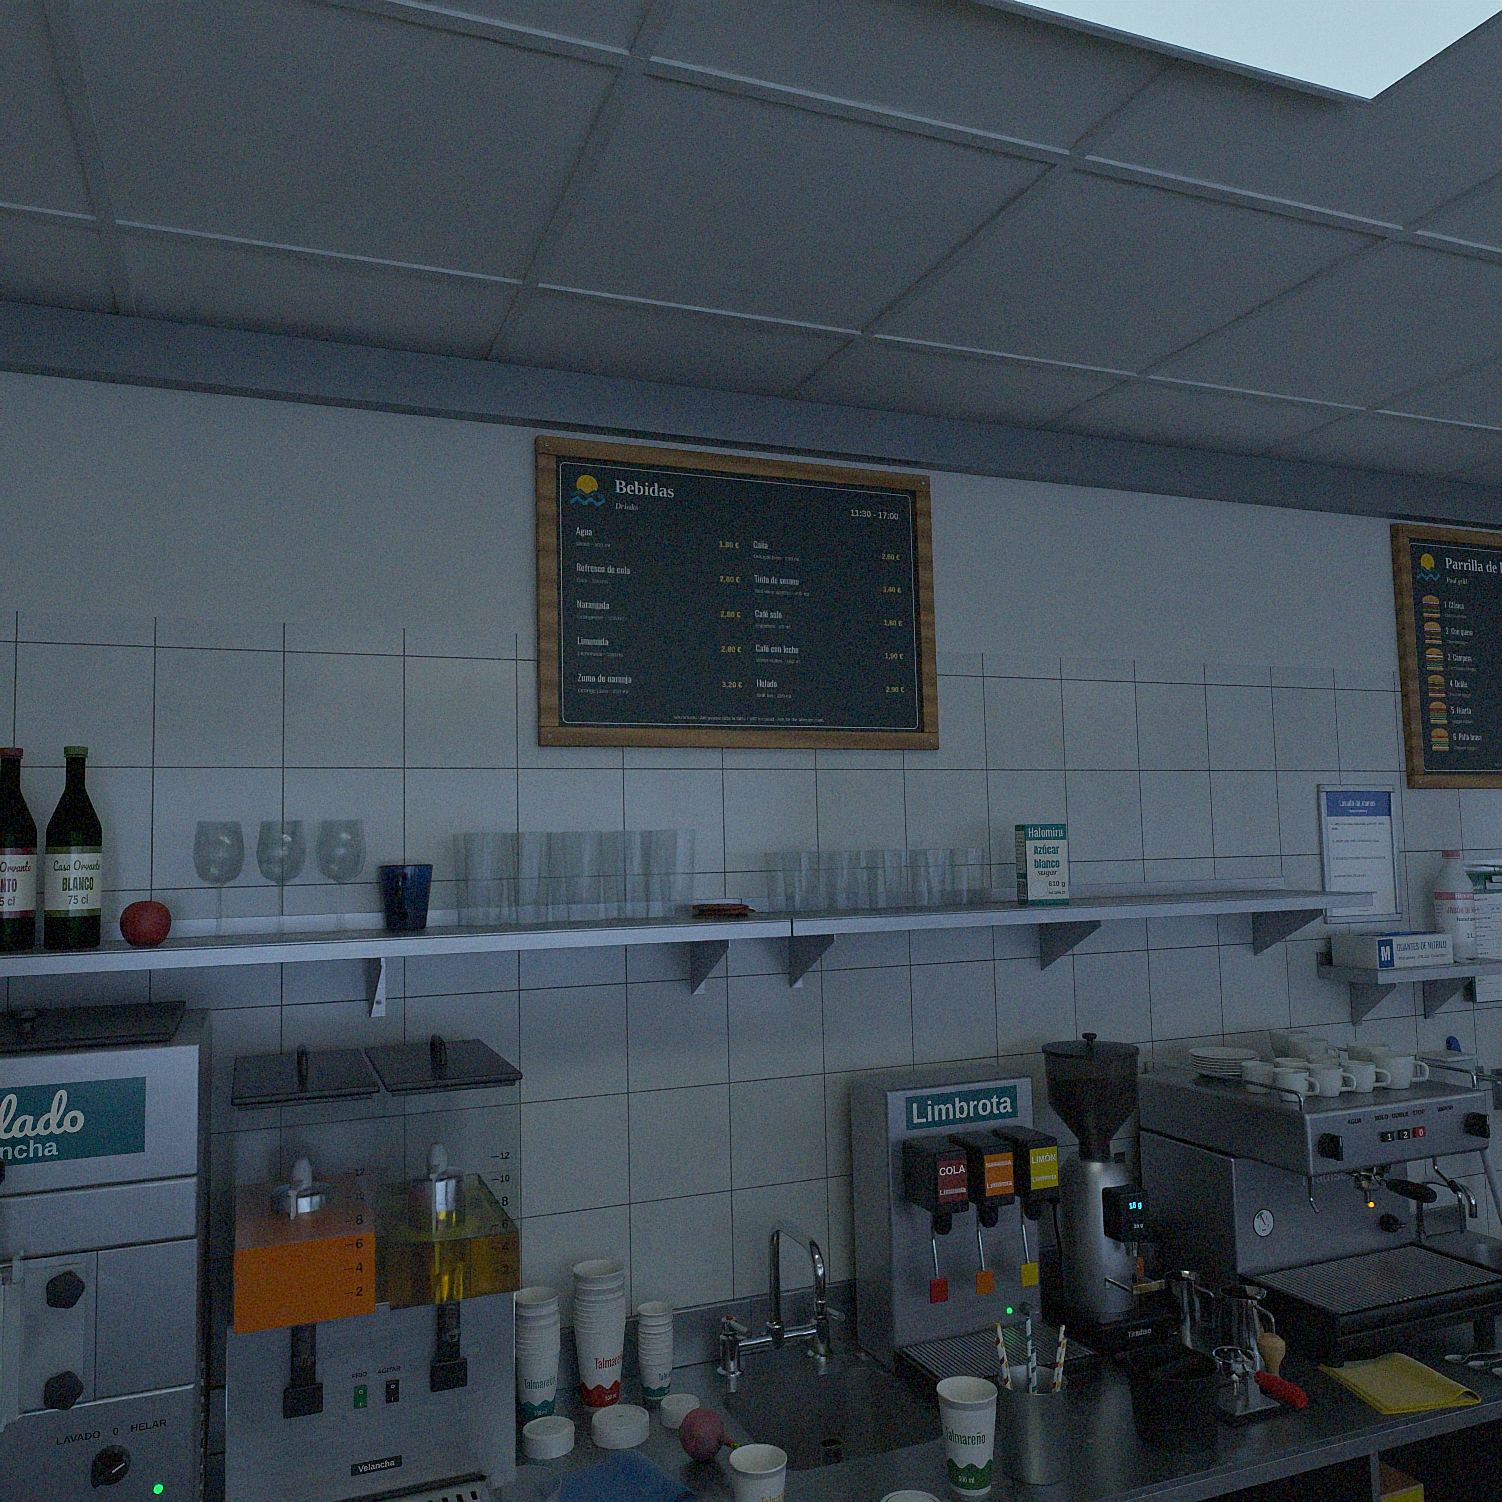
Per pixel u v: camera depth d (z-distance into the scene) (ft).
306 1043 6.820
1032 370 7.790
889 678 8.320
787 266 6.322
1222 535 9.574
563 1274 7.237
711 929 6.893
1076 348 7.458
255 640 6.892
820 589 8.181
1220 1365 6.738
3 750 6.018
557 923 7.169
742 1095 7.738
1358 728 9.930
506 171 5.383
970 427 8.592
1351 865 9.758
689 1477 6.108
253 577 6.922
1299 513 9.891
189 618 6.781
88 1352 4.770
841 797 8.163
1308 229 6.060
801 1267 7.791
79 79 4.656
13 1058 4.759
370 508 7.191
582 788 7.517
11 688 6.430
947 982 8.346
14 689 6.435
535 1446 6.340
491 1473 5.988
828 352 7.433
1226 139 5.263
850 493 8.325
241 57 4.578
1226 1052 8.582
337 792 6.988
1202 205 5.807
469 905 7.210
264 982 6.766
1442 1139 7.613
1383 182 5.639
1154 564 9.303
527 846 7.364
